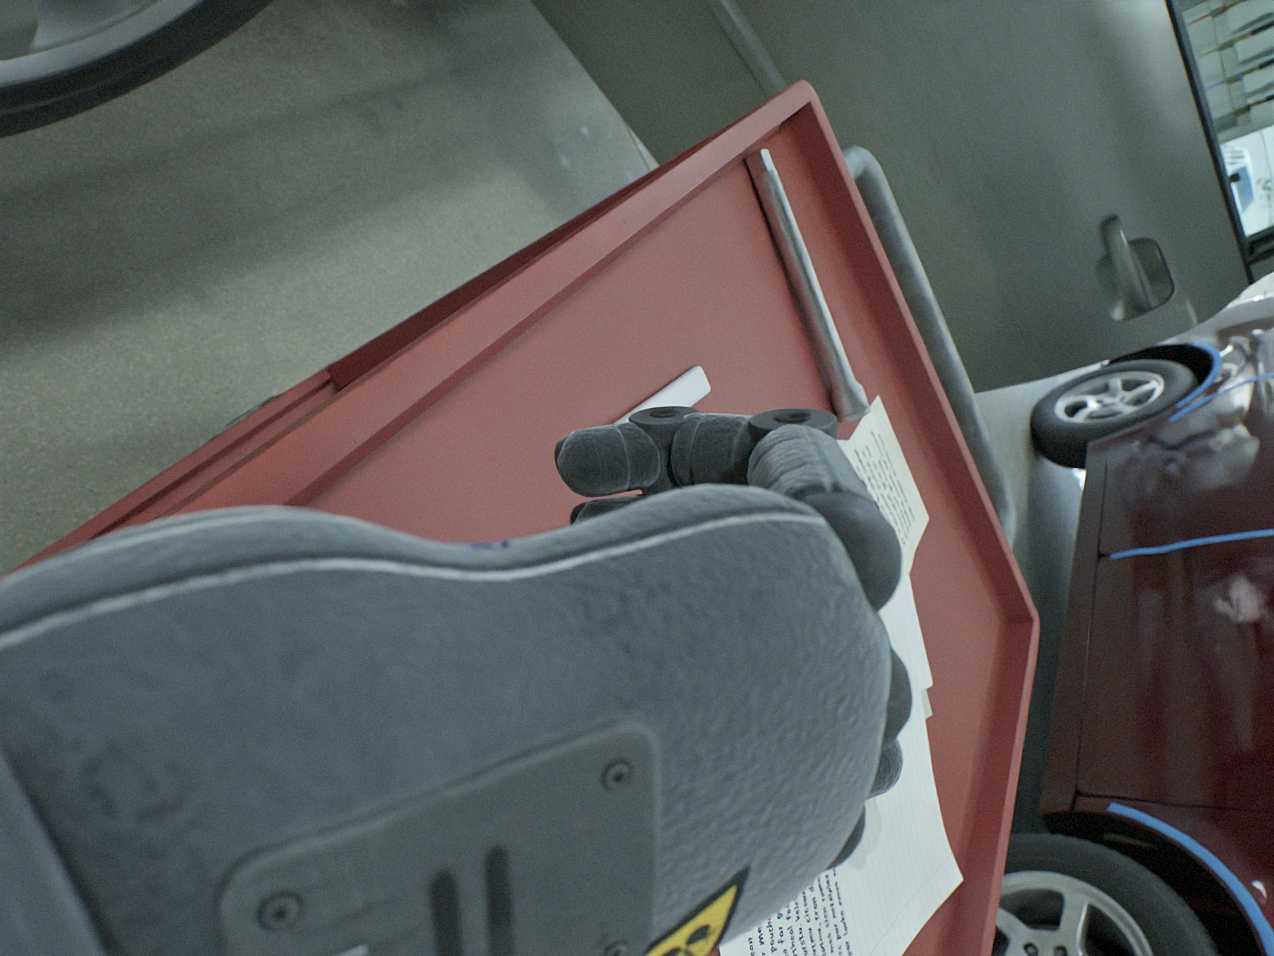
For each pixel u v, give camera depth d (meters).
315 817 0.060
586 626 0.074
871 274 0.454
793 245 0.390
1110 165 1.012
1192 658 2.136
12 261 0.809
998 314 1.228
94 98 0.831
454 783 0.065
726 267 0.358
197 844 0.056
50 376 0.817
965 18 0.900
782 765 0.087
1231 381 3.117
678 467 0.150
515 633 0.071
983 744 0.482
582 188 1.535
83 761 0.054
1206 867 1.669
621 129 1.670
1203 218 1.077
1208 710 1.982
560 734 0.071
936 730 0.441
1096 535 2.819
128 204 0.905
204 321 0.947
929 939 0.390
